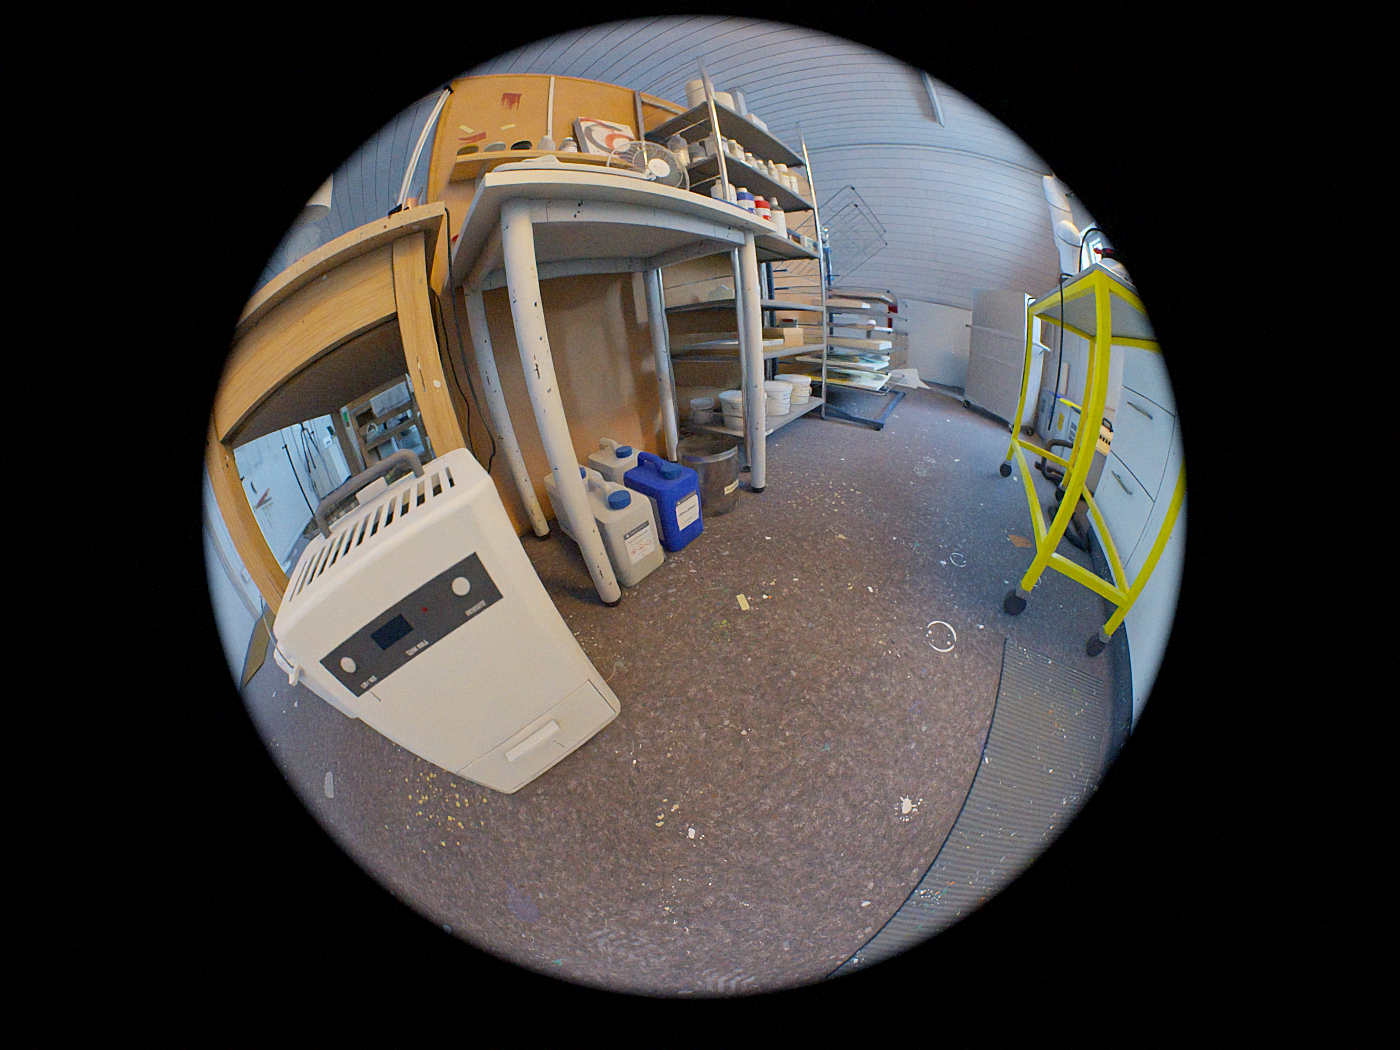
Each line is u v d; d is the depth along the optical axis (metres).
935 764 0.291
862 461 1.217
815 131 1.043
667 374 1.129
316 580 0.122
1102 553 0.386
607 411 1.108
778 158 0.837
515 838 0.245
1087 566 0.448
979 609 0.525
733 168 0.682
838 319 3.440
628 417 1.188
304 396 0.227
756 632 0.619
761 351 0.823
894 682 0.456
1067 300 0.222
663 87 0.597
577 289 0.835
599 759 0.406
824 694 0.474
